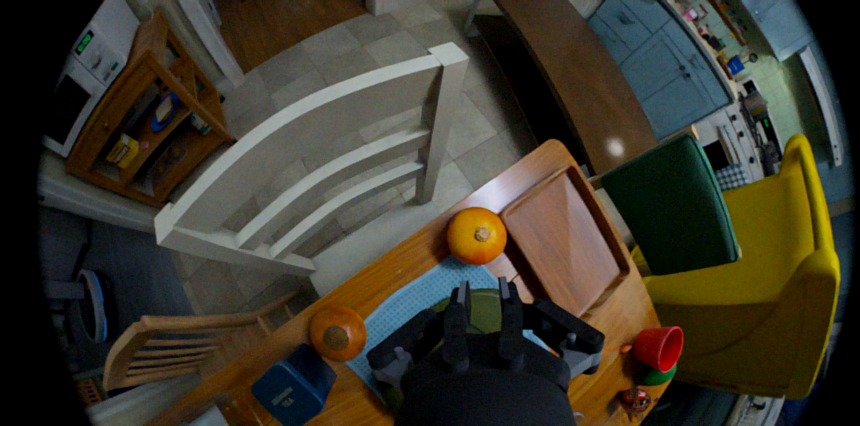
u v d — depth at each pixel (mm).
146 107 531
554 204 463
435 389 78
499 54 1258
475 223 368
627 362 448
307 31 1249
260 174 243
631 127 994
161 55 378
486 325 378
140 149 549
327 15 1298
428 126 379
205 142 902
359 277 385
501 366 109
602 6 1194
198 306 871
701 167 419
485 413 62
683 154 448
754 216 529
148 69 332
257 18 1201
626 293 474
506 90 1410
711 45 826
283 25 1228
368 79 233
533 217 449
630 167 608
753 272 411
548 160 488
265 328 580
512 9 996
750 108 764
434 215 728
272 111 1127
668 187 524
